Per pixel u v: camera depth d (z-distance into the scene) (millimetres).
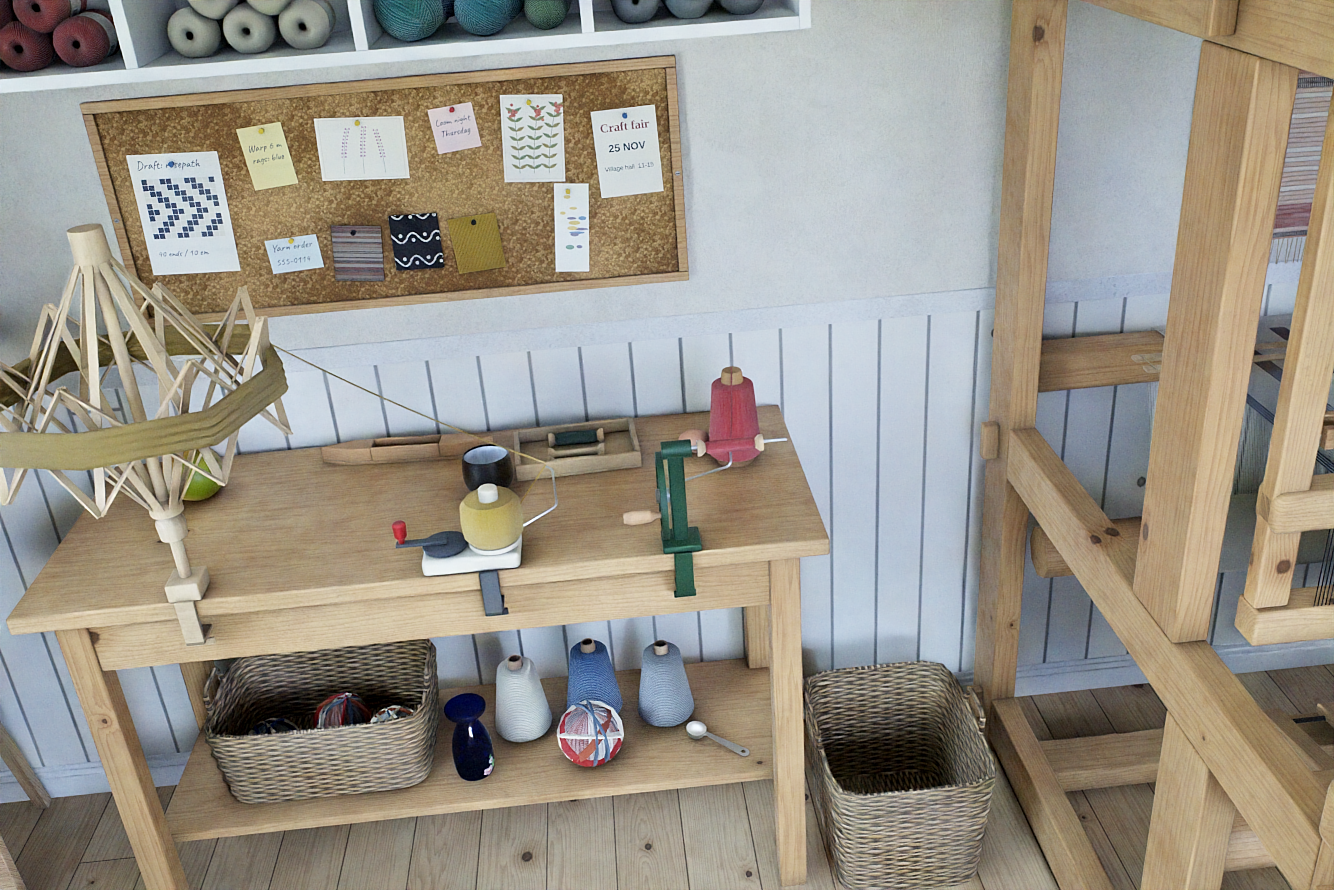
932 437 2431
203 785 2314
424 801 2236
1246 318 1427
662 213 2170
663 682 2324
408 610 1948
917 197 2207
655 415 2360
